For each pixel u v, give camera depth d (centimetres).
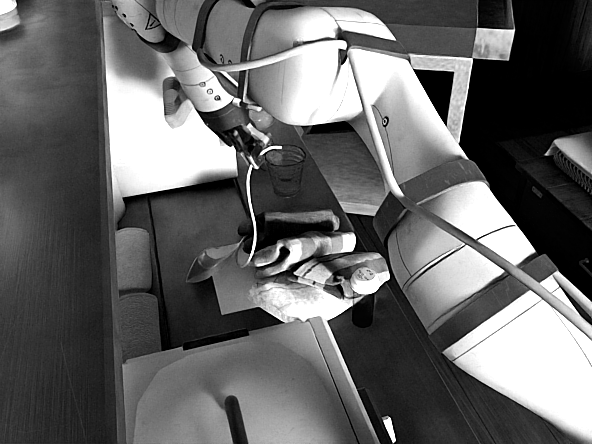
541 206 219.2
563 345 34.8
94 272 25.3
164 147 111.4
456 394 178.9
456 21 180.9
